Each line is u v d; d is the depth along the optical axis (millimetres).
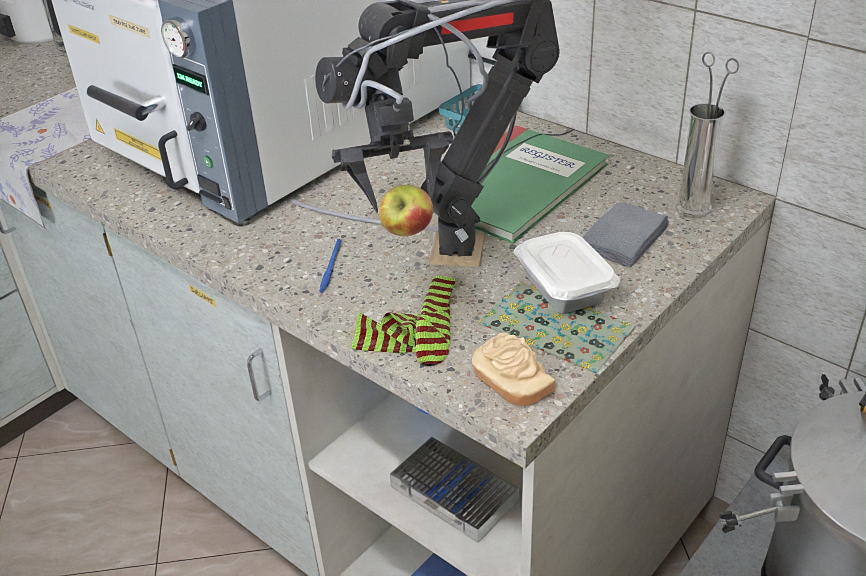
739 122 1639
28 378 2425
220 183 1604
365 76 1272
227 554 2192
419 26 1238
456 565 1563
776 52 1531
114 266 1874
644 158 1791
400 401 1865
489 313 1433
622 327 1393
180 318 1783
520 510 1636
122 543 2228
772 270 1738
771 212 1674
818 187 1594
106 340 2117
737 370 1898
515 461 1243
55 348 2402
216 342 1729
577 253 1466
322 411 1723
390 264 1550
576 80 1828
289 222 1664
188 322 1768
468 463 1699
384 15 1251
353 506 1932
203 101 1511
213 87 1478
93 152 1905
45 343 2424
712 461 2020
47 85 2178
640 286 1475
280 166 1659
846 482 1336
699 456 1917
